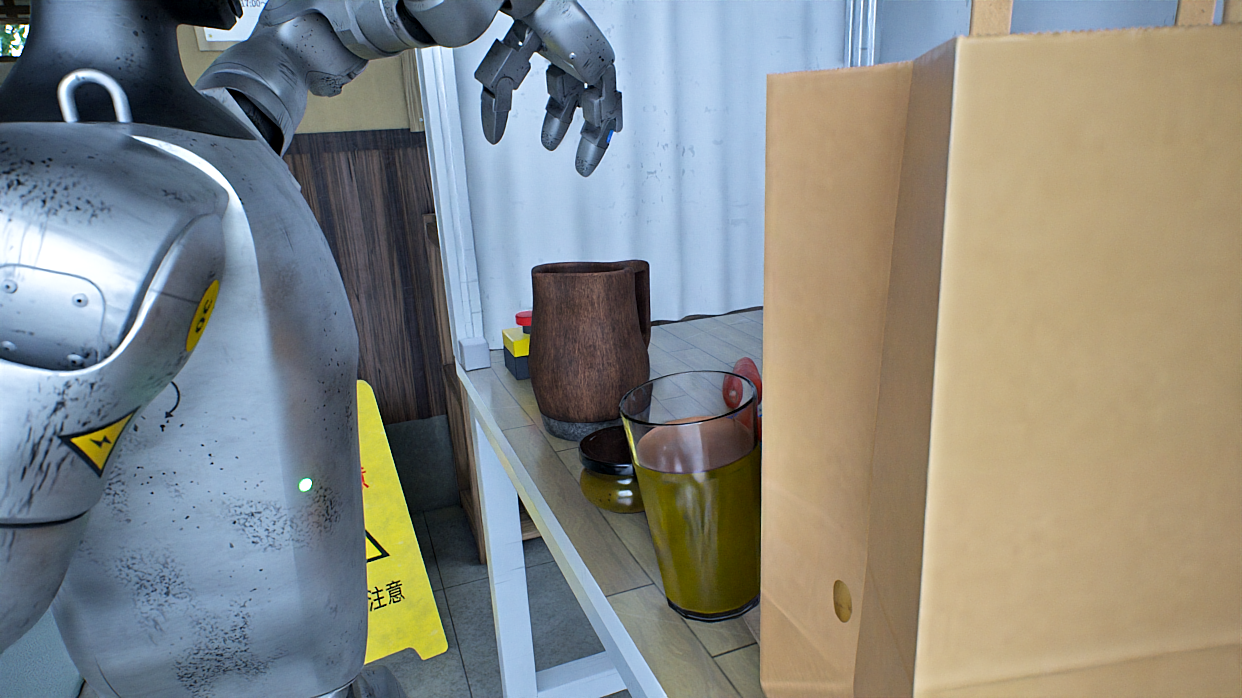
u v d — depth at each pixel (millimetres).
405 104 2016
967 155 201
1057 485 235
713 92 1163
